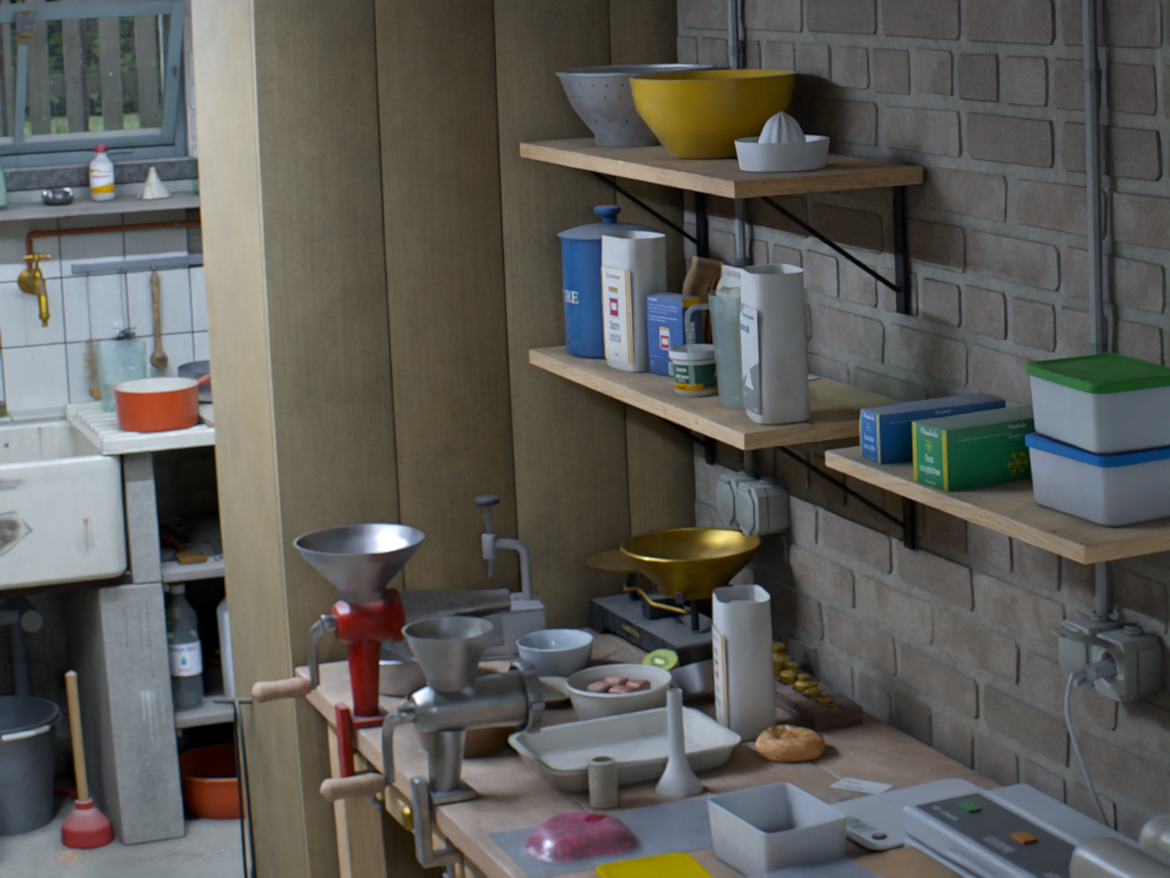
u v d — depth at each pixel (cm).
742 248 384.3
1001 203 318.5
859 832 301.5
